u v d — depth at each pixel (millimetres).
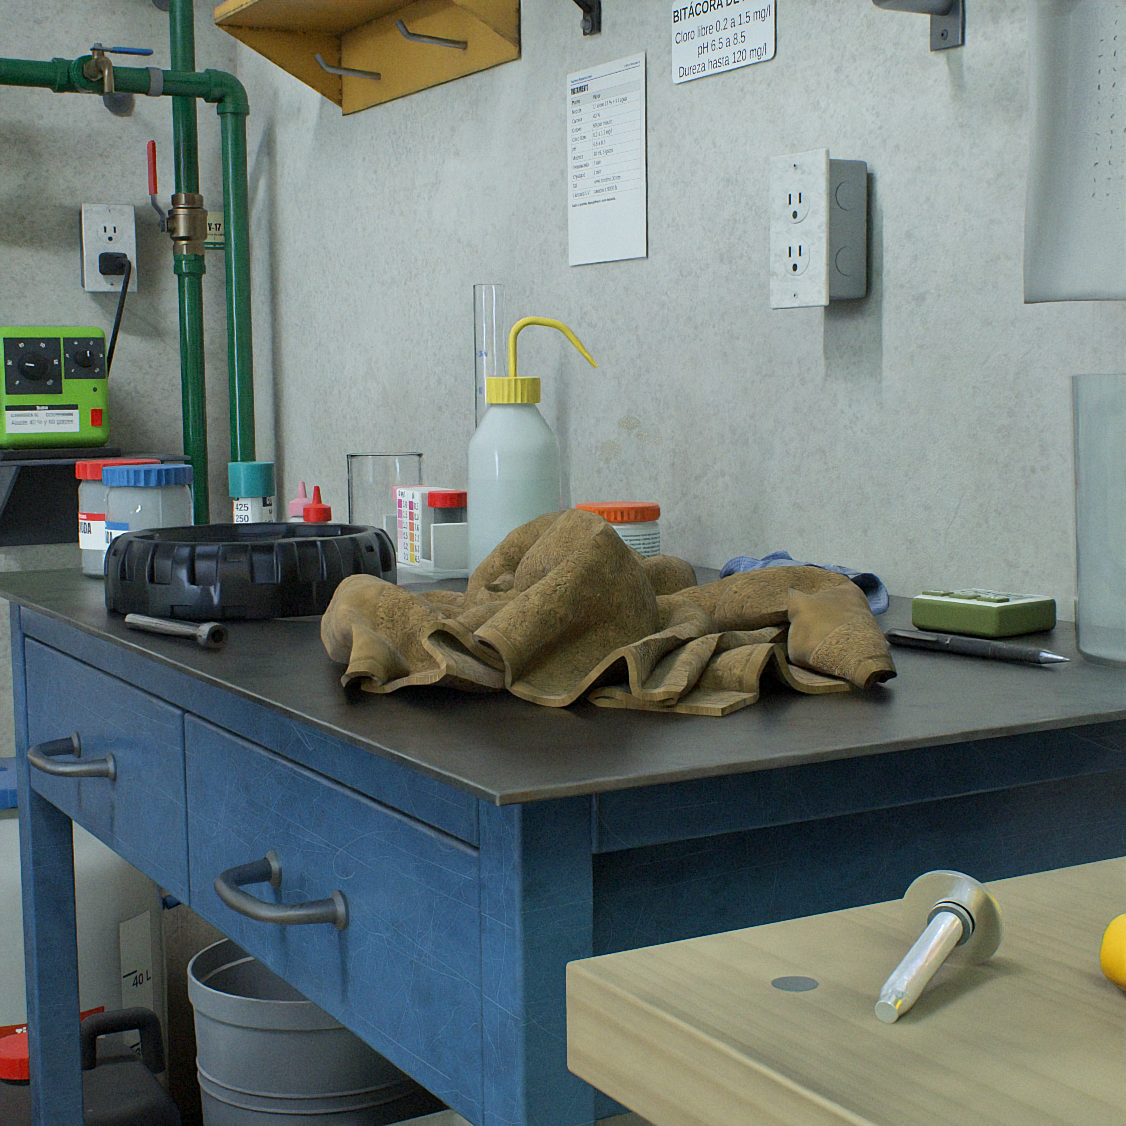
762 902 890
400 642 998
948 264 1320
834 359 1440
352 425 2276
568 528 983
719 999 544
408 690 971
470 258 1971
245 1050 1887
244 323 2403
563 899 795
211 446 2577
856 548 1431
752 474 1545
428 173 2047
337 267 2286
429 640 949
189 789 1177
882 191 1378
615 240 1707
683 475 1637
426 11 2016
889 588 1399
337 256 2284
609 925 848
